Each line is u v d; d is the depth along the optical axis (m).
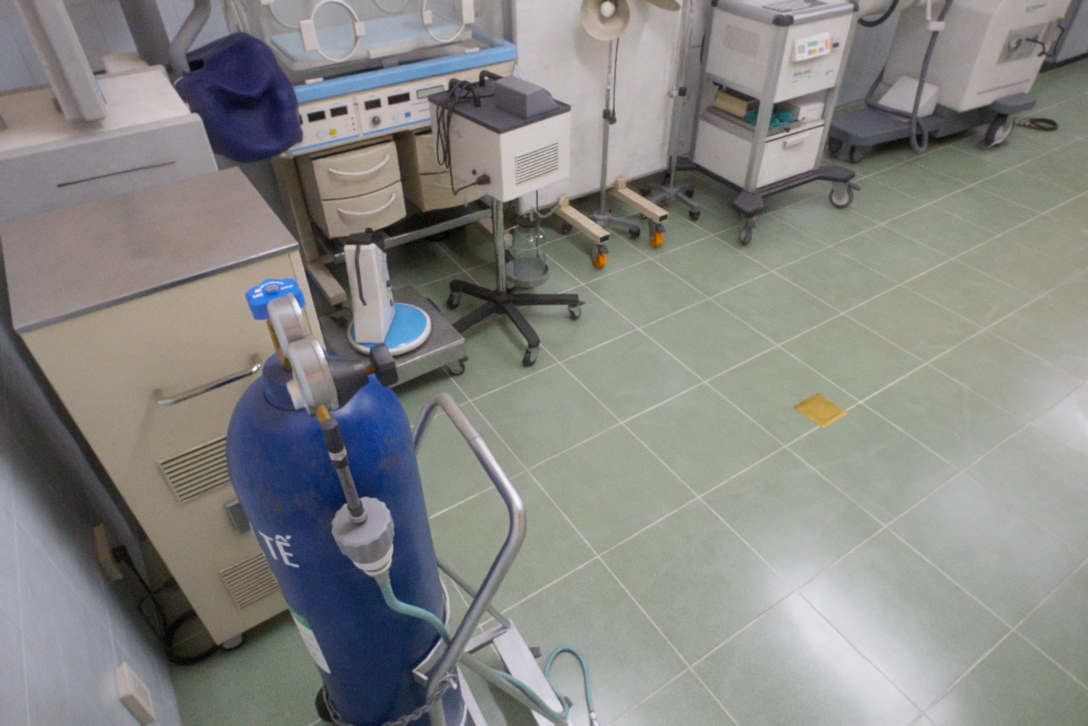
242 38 1.936
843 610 1.897
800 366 2.687
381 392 0.861
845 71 4.664
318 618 0.960
